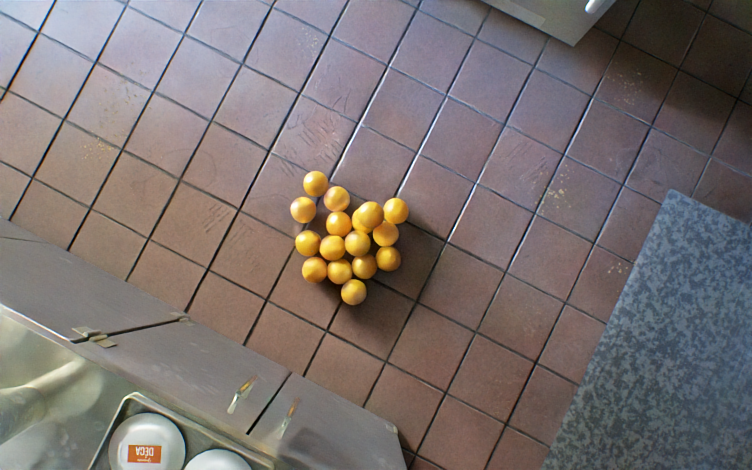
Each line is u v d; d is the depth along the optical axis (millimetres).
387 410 1851
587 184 1896
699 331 1865
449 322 1868
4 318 969
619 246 1885
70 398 962
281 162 1895
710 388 1855
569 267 1880
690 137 1907
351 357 1860
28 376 964
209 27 1919
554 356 1863
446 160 1898
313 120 1903
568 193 1894
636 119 1913
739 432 1846
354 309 1869
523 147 1902
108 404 962
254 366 1545
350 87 1910
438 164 1901
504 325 1869
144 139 1897
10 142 1894
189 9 1923
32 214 1881
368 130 1903
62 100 1903
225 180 1890
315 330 1865
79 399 962
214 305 1867
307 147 1898
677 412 1850
